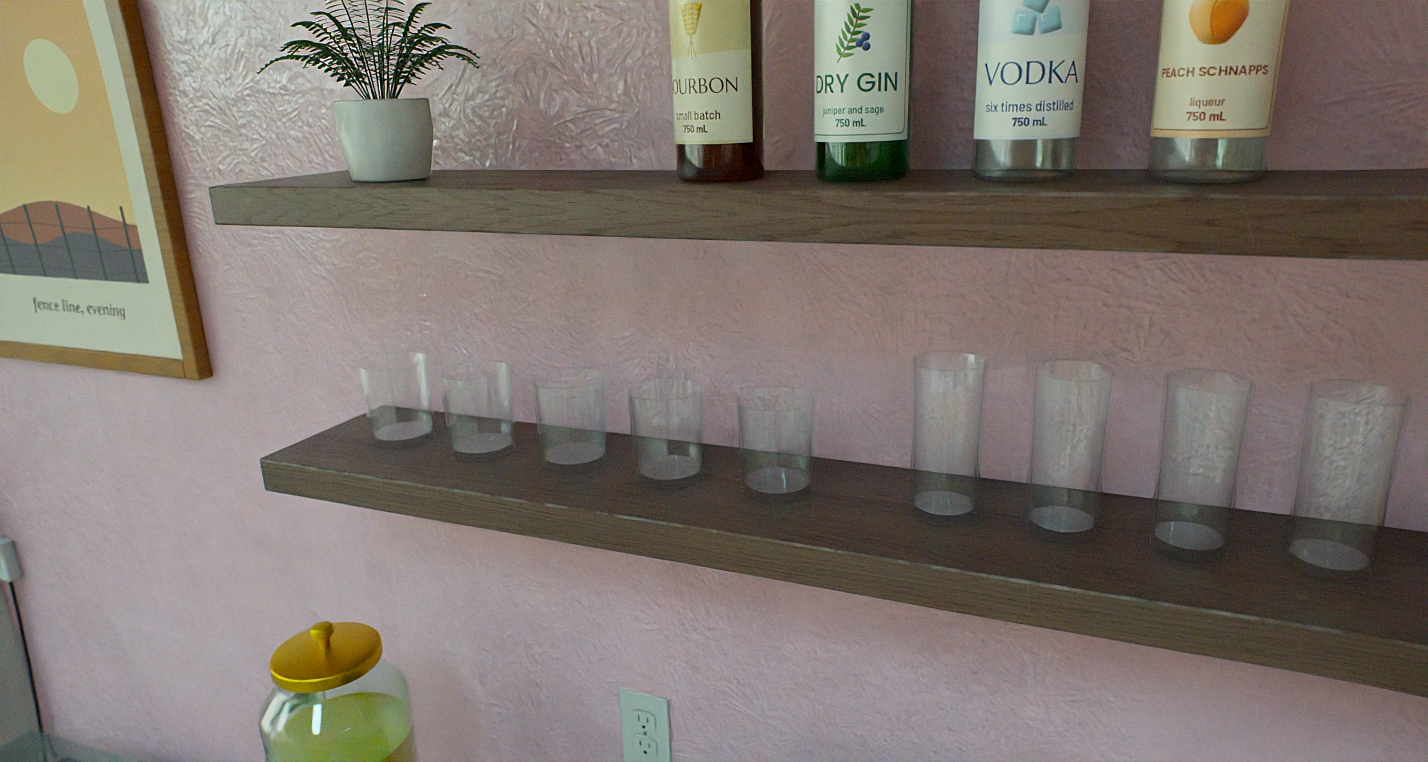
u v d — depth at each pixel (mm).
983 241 662
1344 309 760
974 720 1005
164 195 1229
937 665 1003
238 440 1343
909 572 760
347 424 1135
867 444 960
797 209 708
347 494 993
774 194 712
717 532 823
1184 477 847
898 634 1011
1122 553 760
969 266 868
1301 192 592
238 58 1139
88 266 1335
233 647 1494
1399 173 683
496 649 1259
